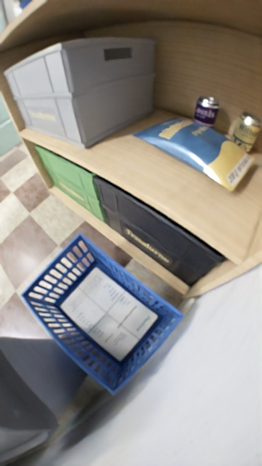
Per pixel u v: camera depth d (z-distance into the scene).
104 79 0.263
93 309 0.574
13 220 0.810
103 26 0.267
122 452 0.095
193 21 0.158
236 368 0.112
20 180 0.965
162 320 0.566
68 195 0.764
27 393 0.166
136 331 0.535
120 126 0.408
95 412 0.328
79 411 0.401
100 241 0.731
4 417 0.090
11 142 1.165
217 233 0.260
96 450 0.122
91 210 0.690
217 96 0.339
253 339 0.123
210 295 0.386
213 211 0.280
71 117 0.304
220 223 0.268
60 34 0.264
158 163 0.341
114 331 0.537
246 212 0.278
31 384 0.204
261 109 0.277
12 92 0.342
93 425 0.238
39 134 0.454
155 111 0.488
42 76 0.230
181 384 0.173
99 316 0.562
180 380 0.186
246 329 0.149
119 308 0.574
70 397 0.268
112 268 0.536
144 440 0.102
